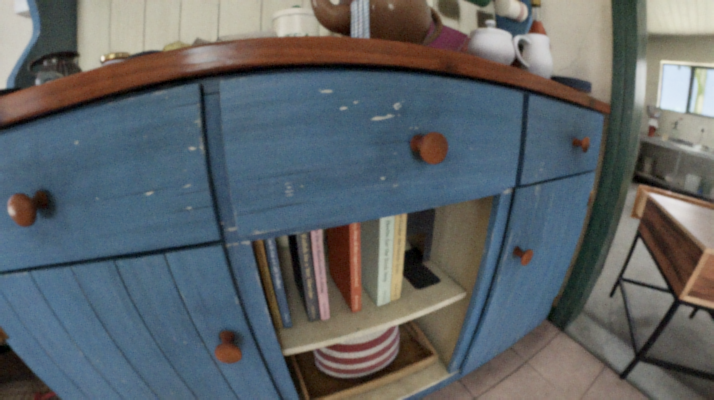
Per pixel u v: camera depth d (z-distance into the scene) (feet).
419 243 2.563
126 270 0.764
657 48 7.022
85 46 1.242
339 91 0.898
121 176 0.675
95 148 0.601
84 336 0.722
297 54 0.774
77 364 0.724
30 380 1.216
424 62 0.947
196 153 0.775
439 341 2.389
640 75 1.594
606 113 1.847
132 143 0.663
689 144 6.127
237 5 1.725
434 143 0.958
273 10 1.865
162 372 0.950
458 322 2.093
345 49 0.825
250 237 1.015
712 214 1.602
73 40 1.138
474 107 1.143
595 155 1.922
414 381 2.151
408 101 1.010
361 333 1.654
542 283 2.172
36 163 0.492
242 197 0.887
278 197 0.940
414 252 2.536
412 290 2.026
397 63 0.912
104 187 0.653
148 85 0.643
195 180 0.800
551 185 1.648
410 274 2.215
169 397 1.010
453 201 1.365
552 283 2.327
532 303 2.239
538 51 1.355
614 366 1.915
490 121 1.209
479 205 1.761
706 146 5.823
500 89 1.174
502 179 1.376
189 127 0.738
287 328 1.642
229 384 1.137
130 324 0.820
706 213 1.646
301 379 1.989
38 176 0.506
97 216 0.663
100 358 0.780
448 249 2.151
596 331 2.509
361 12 0.870
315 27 1.751
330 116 0.917
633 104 1.644
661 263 1.746
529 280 1.986
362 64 0.894
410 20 0.962
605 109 1.755
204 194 0.828
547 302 2.488
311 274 1.589
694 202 2.114
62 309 0.649
